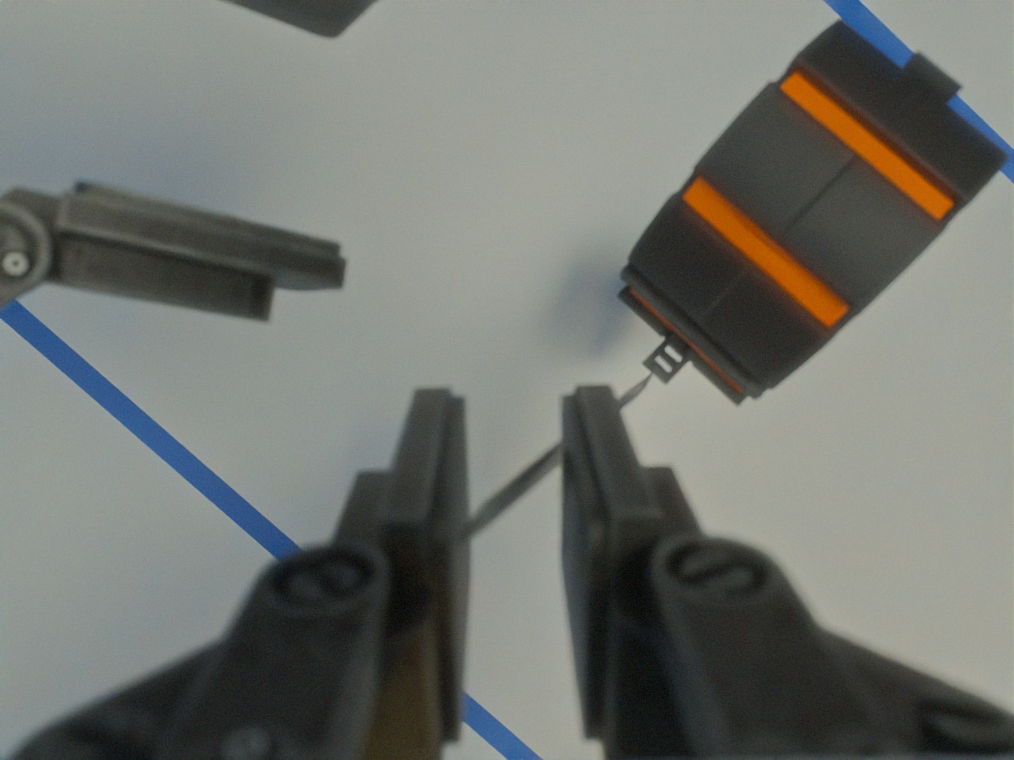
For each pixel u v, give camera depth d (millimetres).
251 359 399
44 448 400
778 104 156
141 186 395
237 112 394
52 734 61
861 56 161
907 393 400
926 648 405
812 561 403
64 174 395
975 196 152
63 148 395
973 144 157
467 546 110
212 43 393
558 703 406
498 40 393
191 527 402
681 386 399
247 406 400
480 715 406
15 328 398
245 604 68
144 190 395
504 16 392
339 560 77
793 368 169
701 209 167
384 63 393
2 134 394
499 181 395
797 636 63
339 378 399
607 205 396
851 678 59
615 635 75
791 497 402
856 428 400
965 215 396
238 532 402
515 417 400
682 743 73
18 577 403
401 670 74
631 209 396
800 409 400
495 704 406
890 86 159
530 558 403
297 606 71
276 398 399
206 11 392
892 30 392
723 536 78
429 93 394
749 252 165
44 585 403
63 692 405
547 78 393
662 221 170
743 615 66
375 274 397
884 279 153
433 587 81
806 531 402
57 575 403
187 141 394
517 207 396
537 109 394
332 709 56
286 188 395
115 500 401
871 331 398
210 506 402
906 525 402
